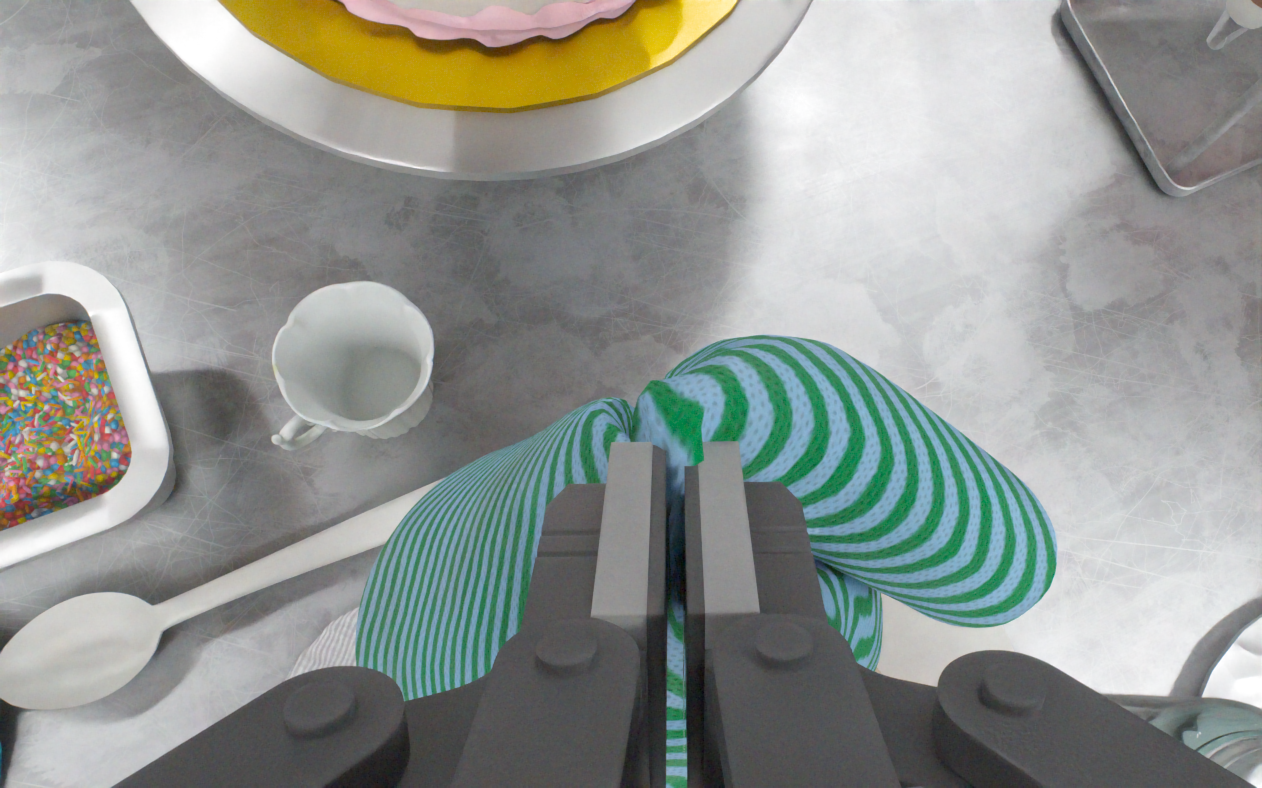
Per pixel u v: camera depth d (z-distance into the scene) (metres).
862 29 0.554
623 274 0.499
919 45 0.557
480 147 0.381
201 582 0.437
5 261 0.456
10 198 0.463
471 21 0.379
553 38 0.389
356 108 0.377
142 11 0.374
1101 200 0.551
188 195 0.475
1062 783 0.075
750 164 0.524
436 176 0.381
